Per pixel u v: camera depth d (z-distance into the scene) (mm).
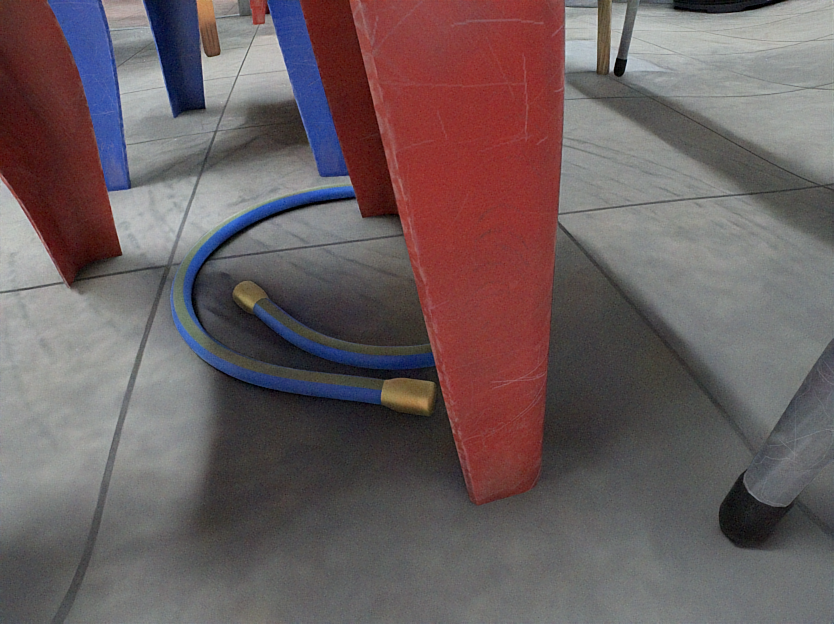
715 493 257
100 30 486
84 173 401
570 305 391
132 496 264
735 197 543
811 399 175
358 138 454
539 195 160
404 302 399
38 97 352
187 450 290
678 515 248
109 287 426
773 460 196
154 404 318
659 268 429
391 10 118
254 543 244
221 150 684
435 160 144
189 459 285
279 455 286
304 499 264
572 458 280
